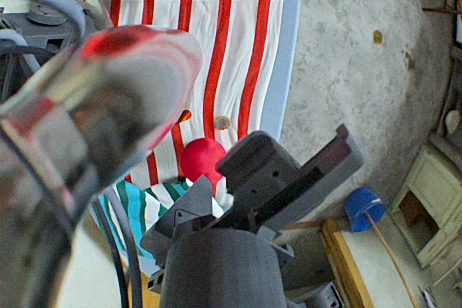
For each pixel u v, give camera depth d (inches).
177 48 3.65
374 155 56.38
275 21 7.93
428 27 32.52
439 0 25.55
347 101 46.11
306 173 3.44
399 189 68.11
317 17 34.99
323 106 46.56
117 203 3.60
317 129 49.87
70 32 3.79
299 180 3.50
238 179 3.50
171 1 7.08
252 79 9.43
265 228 3.55
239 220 3.78
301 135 50.47
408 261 50.11
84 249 16.47
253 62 8.98
